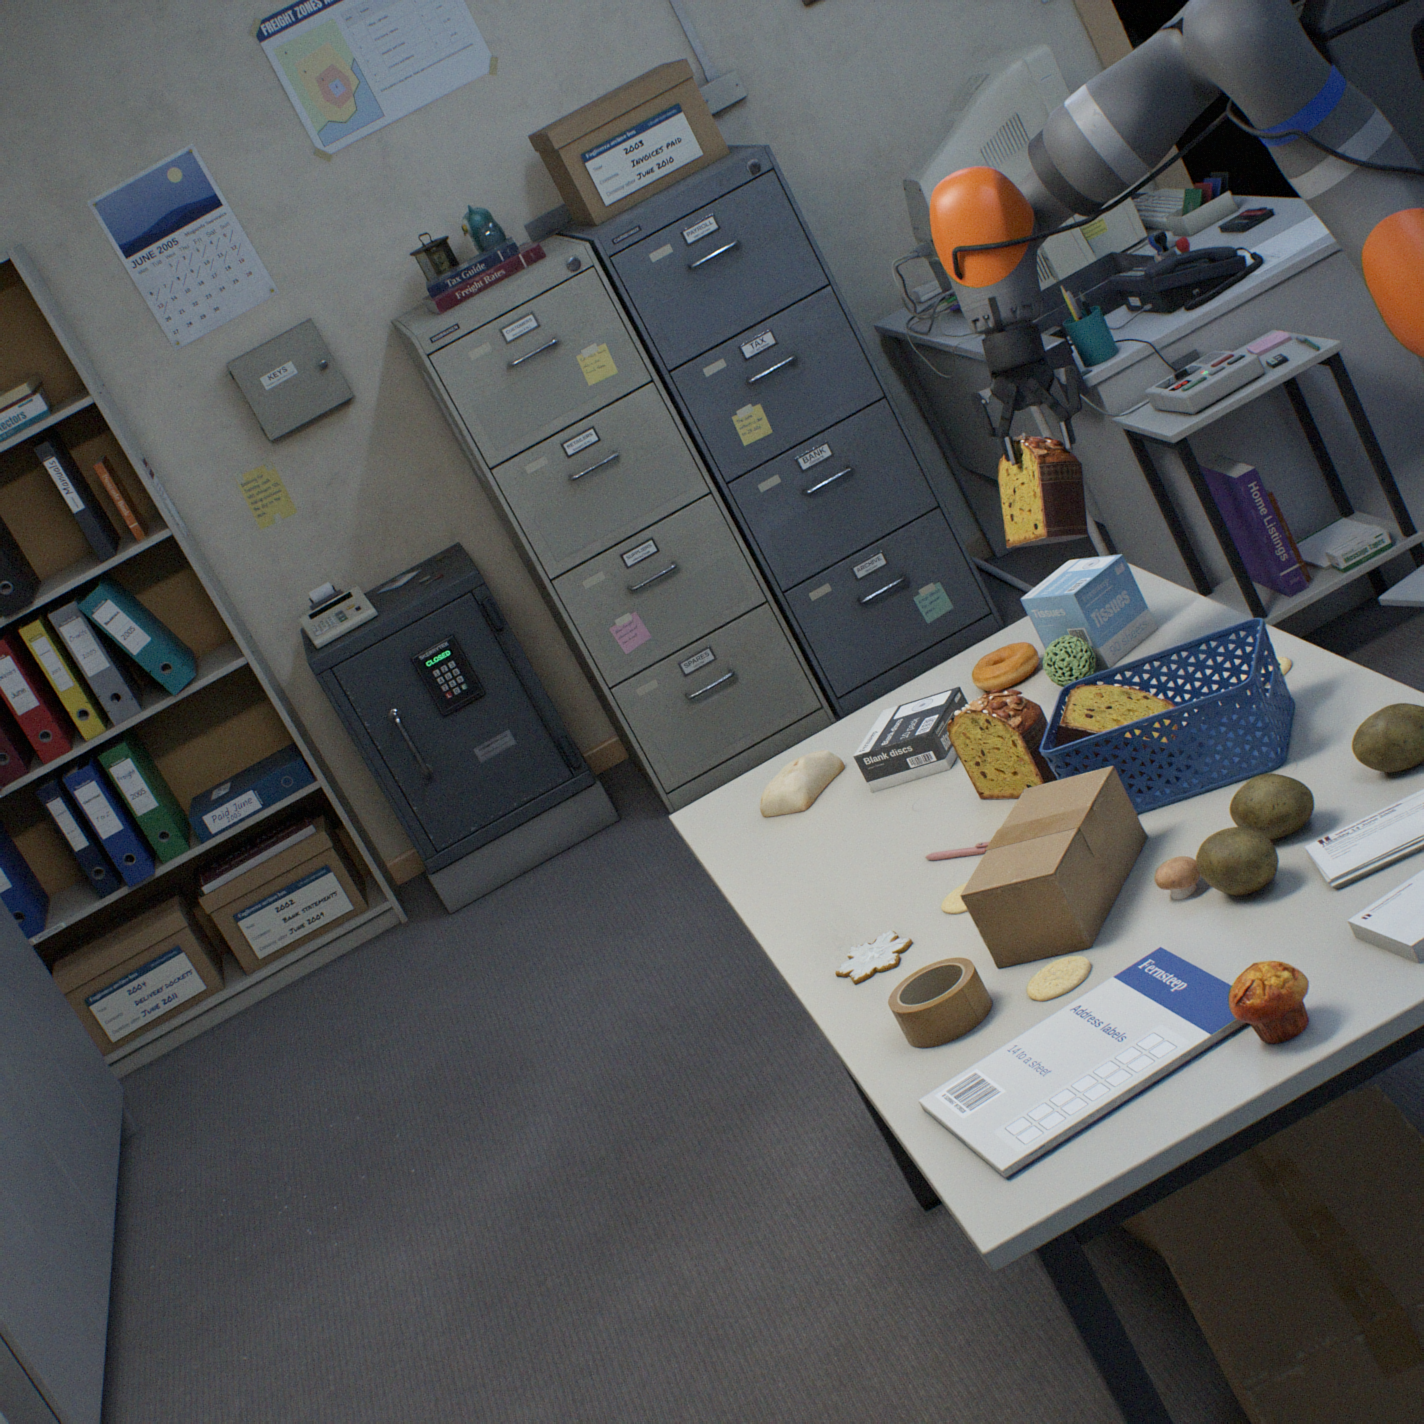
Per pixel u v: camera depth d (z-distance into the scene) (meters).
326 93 6.387
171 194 6.369
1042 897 2.778
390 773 6.291
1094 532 5.574
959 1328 3.649
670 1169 4.543
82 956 6.487
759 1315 3.945
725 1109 4.656
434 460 6.638
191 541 6.388
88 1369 4.571
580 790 6.393
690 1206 4.380
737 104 6.592
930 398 6.737
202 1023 6.509
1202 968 2.623
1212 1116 2.357
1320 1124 3.102
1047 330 5.324
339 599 6.414
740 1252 4.152
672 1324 4.048
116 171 6.336
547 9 6.451
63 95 6.275
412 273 6.526
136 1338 4.993
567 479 6.071
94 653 6.247
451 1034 5.660
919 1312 3.736
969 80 6.152
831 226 6.706
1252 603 4.978
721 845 3.639
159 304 6.420
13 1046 5.284
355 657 6.214
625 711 6.220
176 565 6.541
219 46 6.320
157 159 6.349
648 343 6.039
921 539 6.270
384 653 6.225
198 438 6.512
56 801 6.304
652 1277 4.218
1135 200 6.391
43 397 6.210
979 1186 2.444
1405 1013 2.365
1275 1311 2.811
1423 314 3.114
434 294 6.139
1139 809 3.039
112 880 6.373
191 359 6.467
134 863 6.346
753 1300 3.995
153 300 6.416
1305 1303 2.798
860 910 3.186
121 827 6.321
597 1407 3.929
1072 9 6.705
